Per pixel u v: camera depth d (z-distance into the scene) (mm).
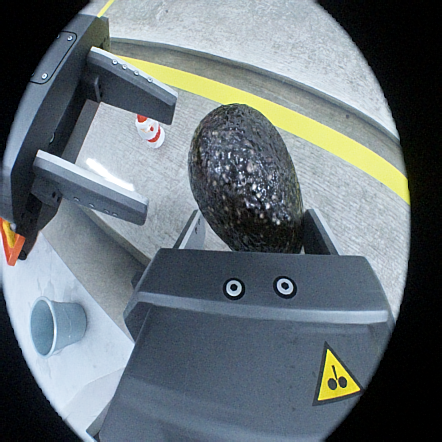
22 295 1334
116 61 103
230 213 108
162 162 268
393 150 194
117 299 243
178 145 267
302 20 263
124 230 261
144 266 243
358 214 194
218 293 65
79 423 174
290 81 245
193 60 294
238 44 279
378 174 195
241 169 99
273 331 55
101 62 100
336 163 210
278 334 54
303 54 249
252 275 68
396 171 189
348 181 203
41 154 80
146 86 110
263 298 60
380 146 200
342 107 221
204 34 301
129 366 53
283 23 269
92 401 200
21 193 76
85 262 267
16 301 1346
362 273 60
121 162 286
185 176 254
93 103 127
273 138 104
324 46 244
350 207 198
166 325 61
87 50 98
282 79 249
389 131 199
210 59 286
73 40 84
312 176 215
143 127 233
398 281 168
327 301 55
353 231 192
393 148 194
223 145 102
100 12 421
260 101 250
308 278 63
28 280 1341
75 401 191
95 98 114
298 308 56
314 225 108
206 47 293
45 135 84
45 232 301
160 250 87
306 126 228
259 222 105
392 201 185
